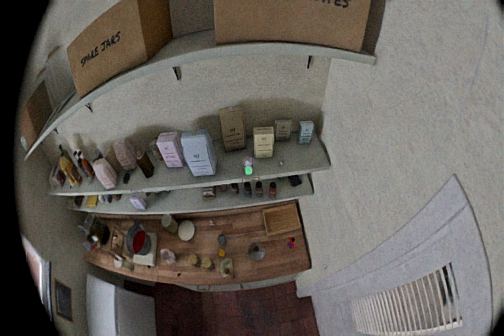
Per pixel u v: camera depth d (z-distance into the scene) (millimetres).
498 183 77
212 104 732
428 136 276
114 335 460
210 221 1284
